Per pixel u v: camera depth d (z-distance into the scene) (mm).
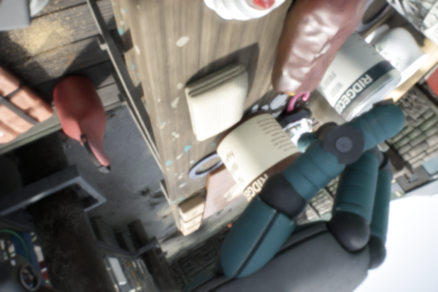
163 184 659
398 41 337
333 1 167
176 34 175
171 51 186
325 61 219
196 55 204
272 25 225
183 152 351
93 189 2032
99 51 1002
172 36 174
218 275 95
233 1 123
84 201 2286
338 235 77
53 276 1550
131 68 839
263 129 343
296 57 221
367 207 80
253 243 84
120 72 700
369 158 91
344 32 185
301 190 85
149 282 6756
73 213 1823
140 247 6340
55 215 1731
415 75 447
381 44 348
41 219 1706
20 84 862
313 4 175
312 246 77
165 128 272
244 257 84
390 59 345
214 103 240
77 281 1537
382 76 261
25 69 864
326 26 183
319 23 184
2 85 776
